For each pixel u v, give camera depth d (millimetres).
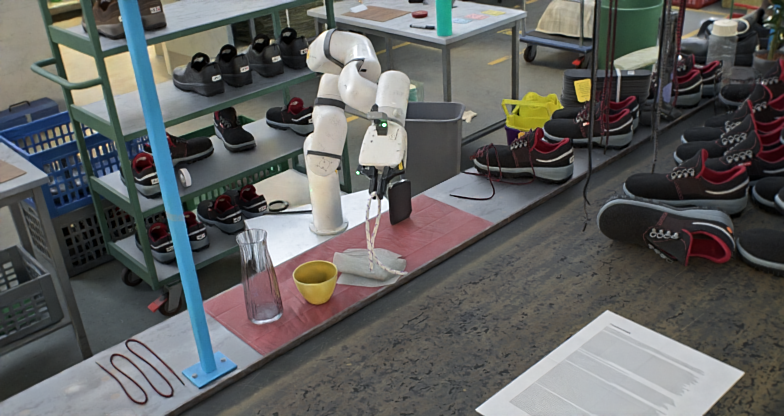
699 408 1380
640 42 4871
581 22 5068
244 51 3208
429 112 3751
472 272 1828
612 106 2503
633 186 2026
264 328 1690
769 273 1732
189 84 3006
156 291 3254
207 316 1750
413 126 3568
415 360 1558
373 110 1708
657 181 2010
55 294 2716
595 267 1807
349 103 1839
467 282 1792
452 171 3655
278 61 3098
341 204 2432
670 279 1740
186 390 1530
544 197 2114
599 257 1843
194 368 1581
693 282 1723
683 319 1609
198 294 1488
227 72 3032
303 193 3518
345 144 3385
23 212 3530
